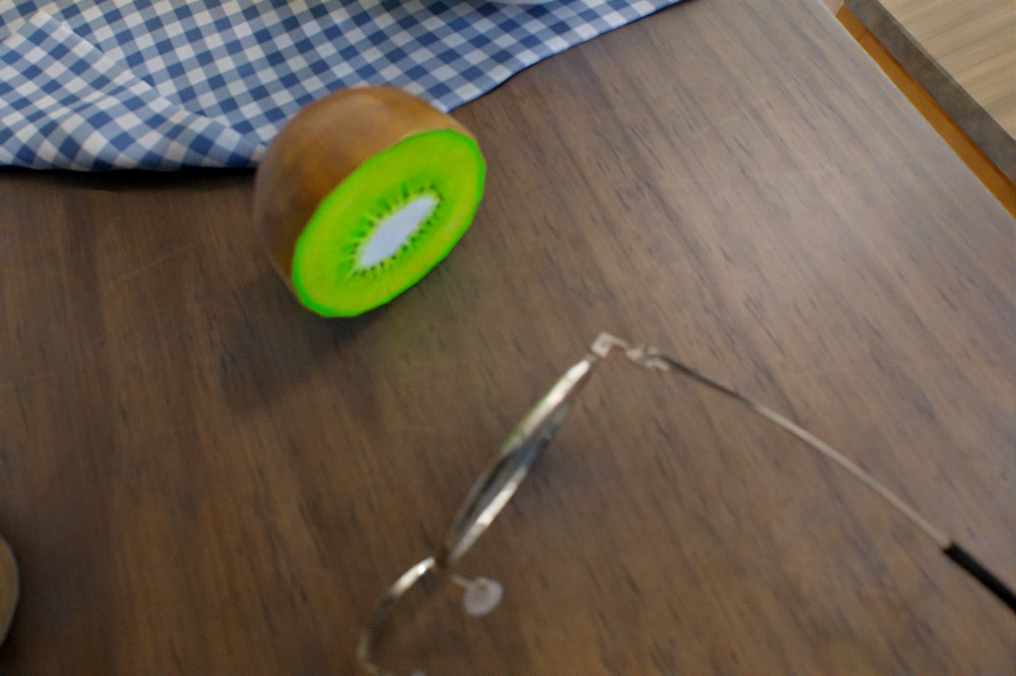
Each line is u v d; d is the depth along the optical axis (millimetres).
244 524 140
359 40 189
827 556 131
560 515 137
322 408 149
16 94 184
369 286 143
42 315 162
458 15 191
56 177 178
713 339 150
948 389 143
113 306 162
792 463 139
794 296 153
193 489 143
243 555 138
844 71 177
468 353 152
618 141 172
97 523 142
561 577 133
